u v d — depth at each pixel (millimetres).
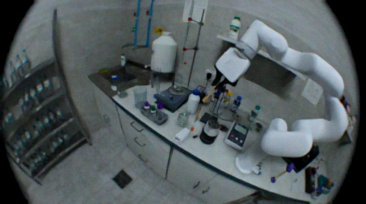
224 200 661
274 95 685
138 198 885
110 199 775
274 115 741
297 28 337
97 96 1118
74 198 567
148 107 678
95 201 681
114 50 1184
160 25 937
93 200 679
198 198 901
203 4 644
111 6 778
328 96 144
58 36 469
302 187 286
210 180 604
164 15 859
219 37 577
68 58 704
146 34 1074
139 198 888
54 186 497
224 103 865
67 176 733
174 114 739
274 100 699
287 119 673
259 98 773
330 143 326
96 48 957
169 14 831
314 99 445
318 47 266
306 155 358
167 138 580
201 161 510
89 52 904
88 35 781
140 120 649
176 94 789
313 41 281
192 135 622
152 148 809
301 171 395
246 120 803
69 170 811
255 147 398
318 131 161
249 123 722
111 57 1200
